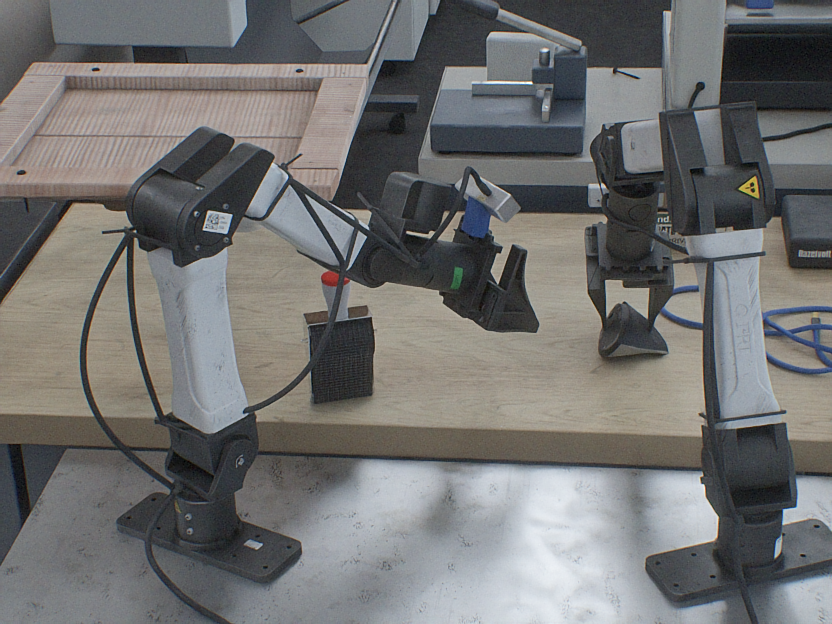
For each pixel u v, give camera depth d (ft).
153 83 7.302
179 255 5.309
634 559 5.796
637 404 6.504
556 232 7.892
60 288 7.510
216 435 5.672
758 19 8.390
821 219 7.584
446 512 6.071
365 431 6.434
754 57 8.848
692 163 5.528
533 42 8.703
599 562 5.785
